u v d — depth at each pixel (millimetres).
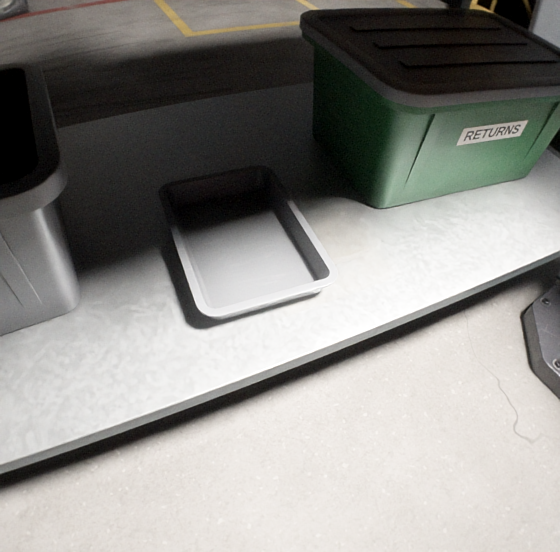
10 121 630
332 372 829
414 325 912
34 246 475
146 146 870
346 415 773
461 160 747
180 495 665
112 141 878
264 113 982
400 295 651
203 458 707
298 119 973
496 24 842
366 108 682
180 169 824
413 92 559
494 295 980
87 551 597
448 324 919
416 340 887
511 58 695
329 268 624
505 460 726
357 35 705
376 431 755
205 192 759
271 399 786
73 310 597
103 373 538
